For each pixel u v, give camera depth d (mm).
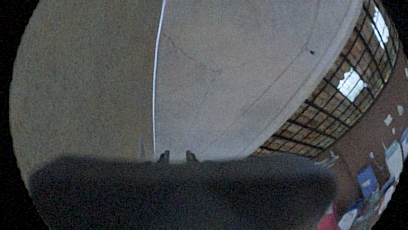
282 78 1420
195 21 845
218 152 2570
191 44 973
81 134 141
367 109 1714
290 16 882
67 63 94
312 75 1410
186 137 1935
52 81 73
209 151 2453
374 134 1427
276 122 1983
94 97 180
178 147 2123
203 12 806
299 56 1217
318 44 1118
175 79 1182
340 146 2304
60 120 92
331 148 2547
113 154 280
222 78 1278
